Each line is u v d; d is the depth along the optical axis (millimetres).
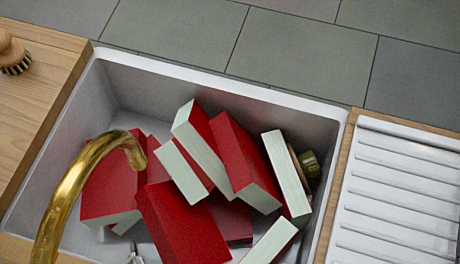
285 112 987
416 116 1935
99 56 1033
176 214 952
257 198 950
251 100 987
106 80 1106
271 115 1015
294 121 1006
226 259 962
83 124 1061
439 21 2154
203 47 2115
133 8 2226
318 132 1015
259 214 1092
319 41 2117
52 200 453
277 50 2099
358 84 2010
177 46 2121
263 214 1092
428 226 796
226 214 1047
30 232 961
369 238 789
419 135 860
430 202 815
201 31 2156
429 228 794
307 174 1046
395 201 813
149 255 1055
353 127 895
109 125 1197
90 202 1004
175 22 2183
